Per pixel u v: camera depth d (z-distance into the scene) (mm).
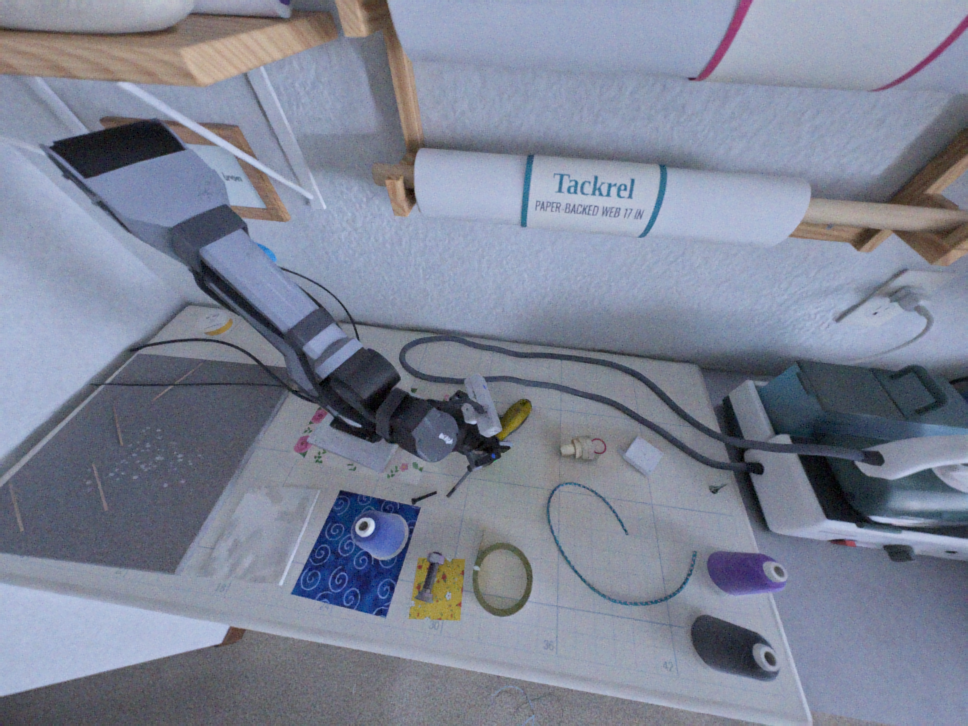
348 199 473
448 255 533
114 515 449
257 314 309
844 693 378
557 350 669
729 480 510
